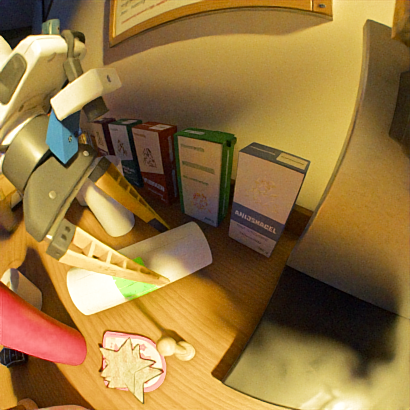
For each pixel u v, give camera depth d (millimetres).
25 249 220
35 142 73
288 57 152
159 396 107
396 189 90
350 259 151
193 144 214
